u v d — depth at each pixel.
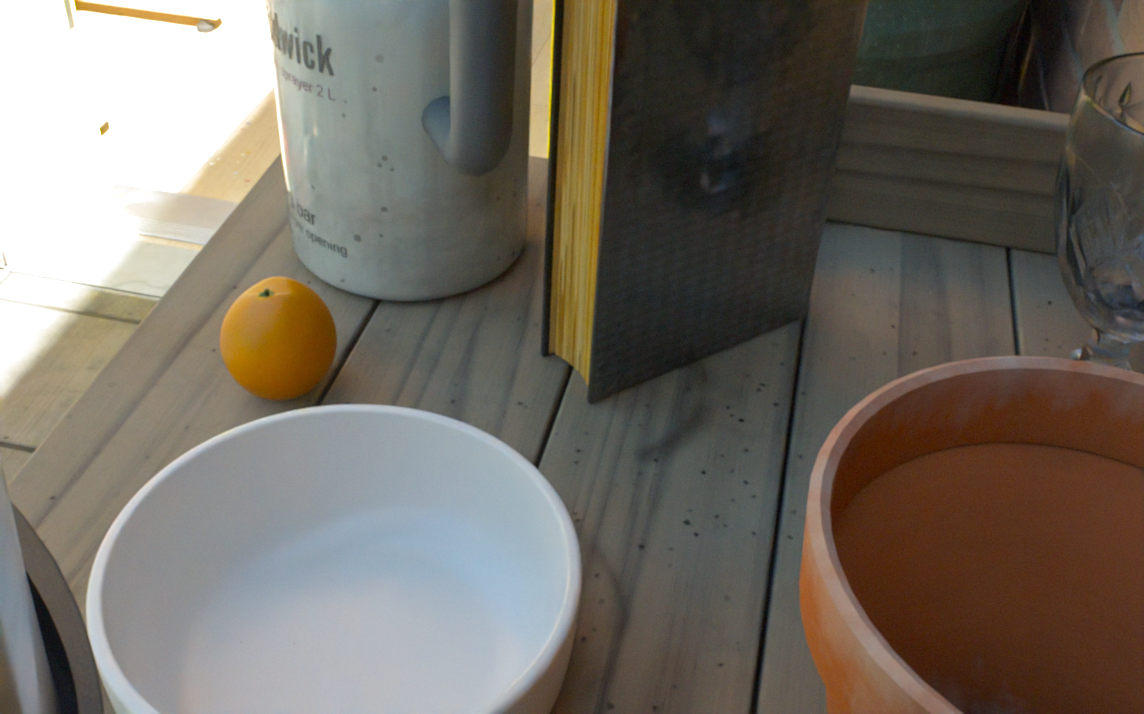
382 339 0.594
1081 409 0.380
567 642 0.393
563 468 0.530
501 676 0.434
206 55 2.783
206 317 0.600
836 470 0.337
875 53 1.114
